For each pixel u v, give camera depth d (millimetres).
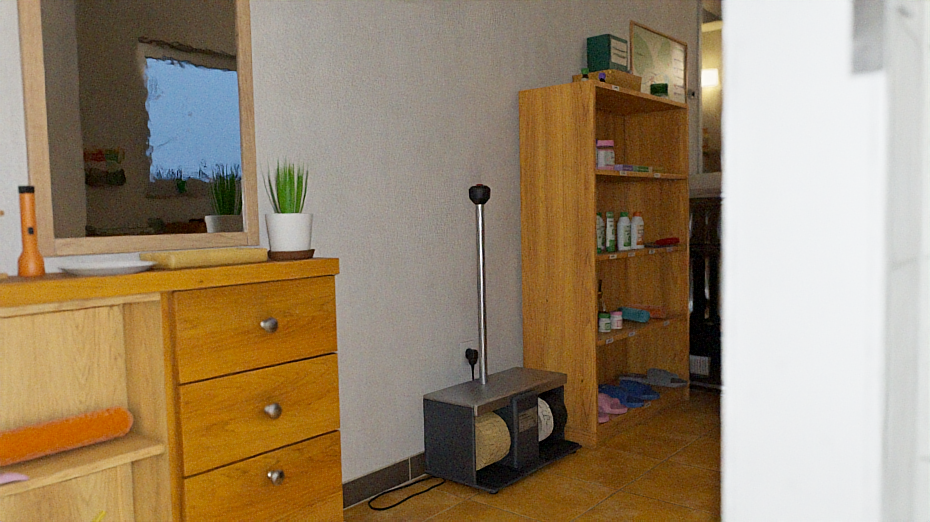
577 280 2455
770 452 717
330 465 1686
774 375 710
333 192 1947
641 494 2057
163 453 1409
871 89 640
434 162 2256
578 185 2428
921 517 888
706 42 5908
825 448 684
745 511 737
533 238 2560
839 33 653
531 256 2571
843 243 662
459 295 2367
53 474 1247
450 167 2316
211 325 1439
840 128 658
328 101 1925
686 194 2995
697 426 2689
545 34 2718
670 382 2981
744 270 722
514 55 2569
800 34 674
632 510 1949
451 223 2327
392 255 2125
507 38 2534
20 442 1286
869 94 641
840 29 652
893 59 655
